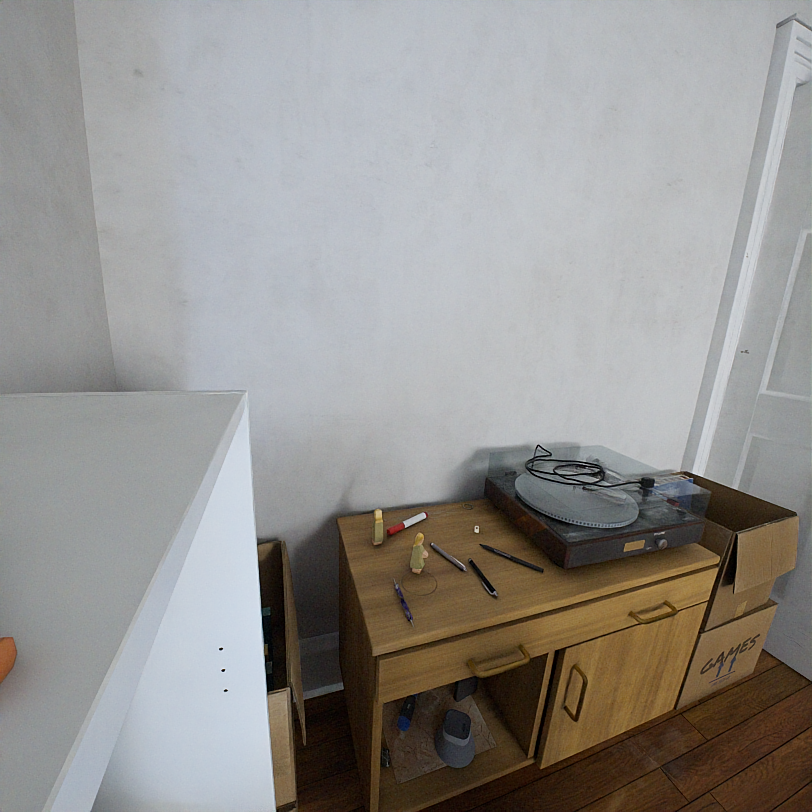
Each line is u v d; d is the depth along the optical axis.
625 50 0.939
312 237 0.808
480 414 1.064
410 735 0.858
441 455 1.055
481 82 0.843
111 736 0.072
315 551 0.998
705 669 1.072
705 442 1.404
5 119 0.445
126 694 0.080
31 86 0.493
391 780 0.769
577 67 0.908
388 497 1.031
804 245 1.166
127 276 0.716
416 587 0.710
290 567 0.918
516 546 0.860
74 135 0.605
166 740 0.412
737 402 1.359
